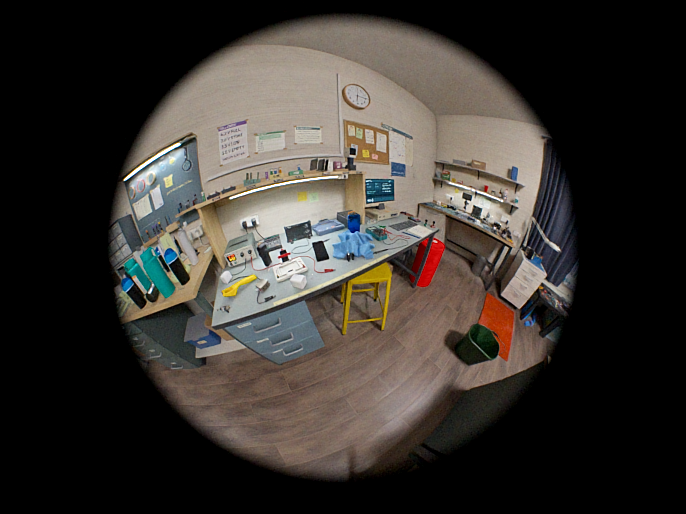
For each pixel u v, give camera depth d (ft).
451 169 5.141
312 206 3.492
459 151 4.192
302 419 1.190
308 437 0.774
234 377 1.686
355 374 2.335
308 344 2.371
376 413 1.348
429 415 0.945
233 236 2.620
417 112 3.474
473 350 1.622
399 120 3.369
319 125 2.460
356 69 1.632
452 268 5.375
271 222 3.071
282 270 1.956
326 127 2.570
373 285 4.905
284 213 3.162
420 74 1.397
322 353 2.867
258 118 1.649
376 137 3.352
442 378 1.704
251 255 2.230
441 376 1.765
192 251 1.409
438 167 5.789
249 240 2.290
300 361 2.610
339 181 3.555
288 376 2.179
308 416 1.286
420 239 2.771
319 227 3.210
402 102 2.945
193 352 1.381
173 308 1.430
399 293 4.567
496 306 2.838
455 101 2.054
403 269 5.179
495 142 2.170
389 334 3.260
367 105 2.500
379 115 2.967
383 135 3.415
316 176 2.367
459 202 5.513
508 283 2.657
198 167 1.377
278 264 2.170
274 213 3.017
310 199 3.369
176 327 1.247
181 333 1.328
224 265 2.040
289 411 1.322
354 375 2.312
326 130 2.618
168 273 1.149
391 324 3.541
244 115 1.420
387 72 1.756
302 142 2.518
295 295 1.608
